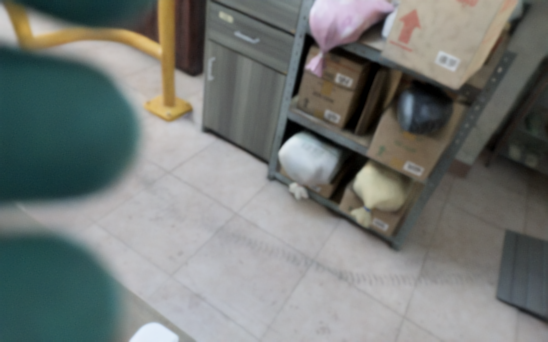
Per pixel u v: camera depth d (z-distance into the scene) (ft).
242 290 5.205
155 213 5.930
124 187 6.219
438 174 5.229
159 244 5.519
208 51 6.586
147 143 7.144
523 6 6.190
